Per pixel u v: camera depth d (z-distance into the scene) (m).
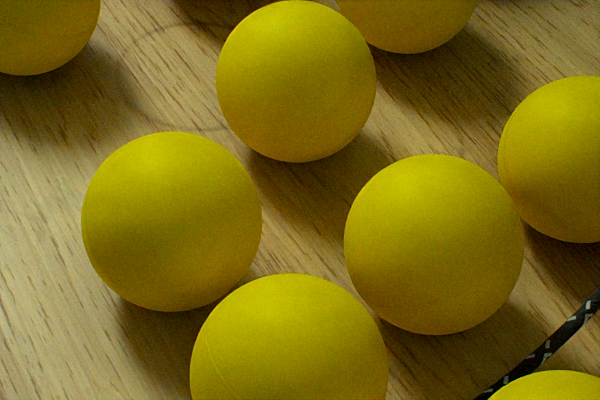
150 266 0.455
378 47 0.597
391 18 0.573
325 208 0.540
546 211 0.504
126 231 0.454
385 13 0.572
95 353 0.481
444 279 0.455
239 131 0.532
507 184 0.515
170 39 0.607
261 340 0.412
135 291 0.465
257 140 0.528
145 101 0.577
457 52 0.615
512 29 0.630
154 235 0.452
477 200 0.460
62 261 0.510
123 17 0.616
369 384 0.420
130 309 0.496
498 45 0.621
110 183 0.461
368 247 0.464
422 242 0.453
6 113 0.565
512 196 0.515
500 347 0.496
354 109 0.523
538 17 0.638
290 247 0.524
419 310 0.463
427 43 0.586
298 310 0.417
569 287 0.520
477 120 0.584
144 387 0.472
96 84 0.582
